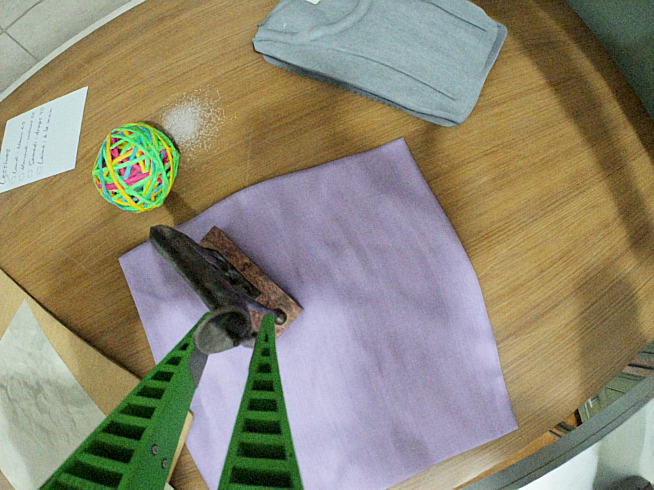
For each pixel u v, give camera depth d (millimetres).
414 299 246
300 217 259
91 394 240
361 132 269
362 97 274
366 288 250
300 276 251
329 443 232
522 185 259
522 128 267
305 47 273
